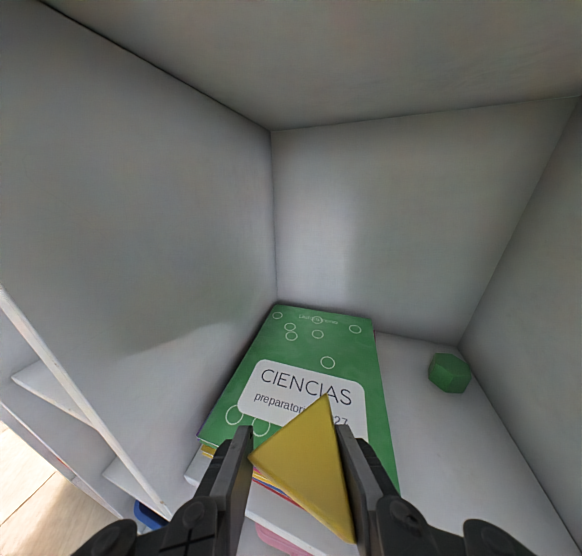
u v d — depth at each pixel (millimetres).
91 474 409
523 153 209
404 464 188
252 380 219
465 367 245
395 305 326
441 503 165
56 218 87
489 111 205
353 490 64
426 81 149
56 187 85
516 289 224
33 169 79
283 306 348
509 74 143
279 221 333
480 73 140
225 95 163
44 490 677
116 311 114
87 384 105
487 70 136
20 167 76
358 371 226
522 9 87
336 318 314
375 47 109
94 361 107
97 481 422
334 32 97
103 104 97
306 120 236
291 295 389
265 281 327
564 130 193
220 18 87
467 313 294
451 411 230
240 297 253
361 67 128
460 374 236
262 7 82
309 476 71
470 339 290
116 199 108
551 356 179
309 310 335
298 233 330
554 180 196
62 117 85
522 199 224
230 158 199
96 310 105
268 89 155
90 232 99
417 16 89
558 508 160
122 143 107
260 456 78
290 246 345
